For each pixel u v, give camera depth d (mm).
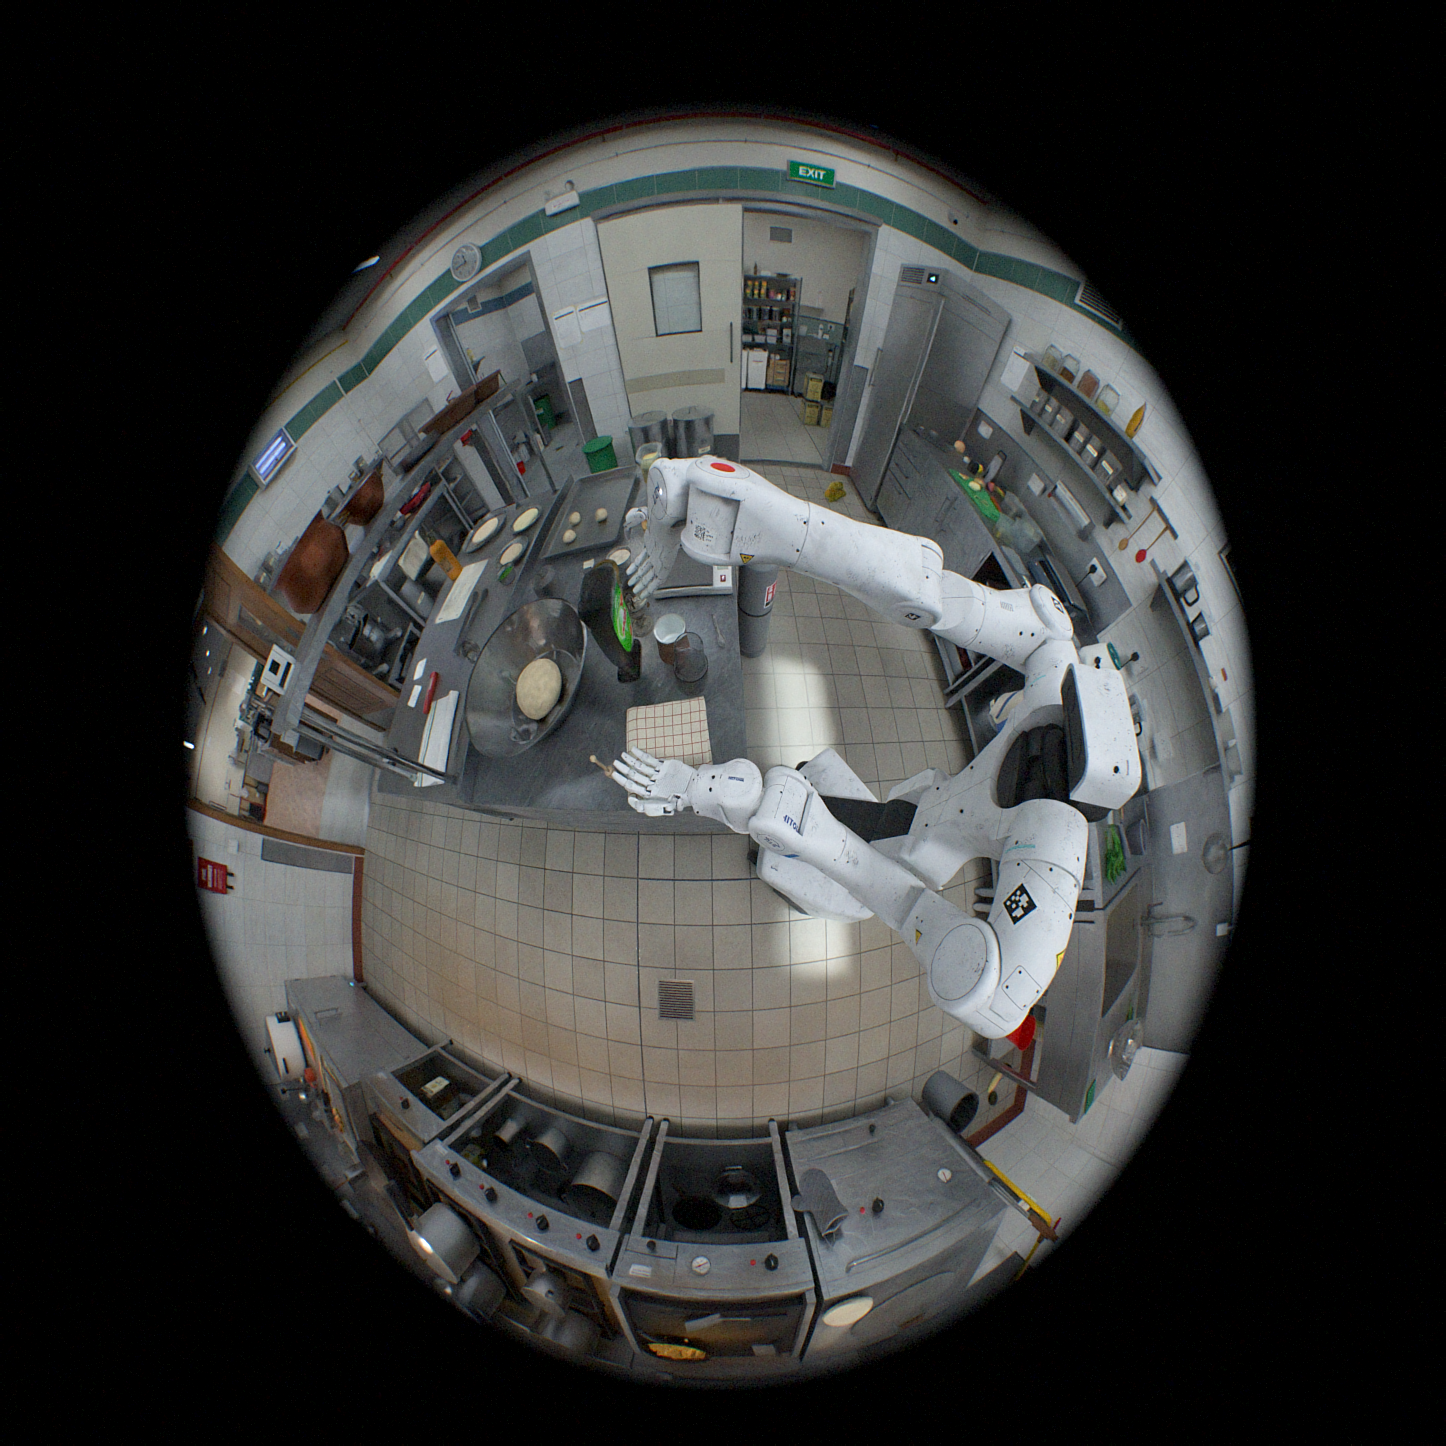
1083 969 409
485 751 506
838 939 1209
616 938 1239
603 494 945
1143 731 423
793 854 393
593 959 1204
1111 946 431
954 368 845
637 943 1232
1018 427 761
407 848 1341
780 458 2449
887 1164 506
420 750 637
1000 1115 664
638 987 1166
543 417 3094
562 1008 1115
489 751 510
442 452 375
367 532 255
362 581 1098
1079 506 546
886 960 1155
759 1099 970
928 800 470
